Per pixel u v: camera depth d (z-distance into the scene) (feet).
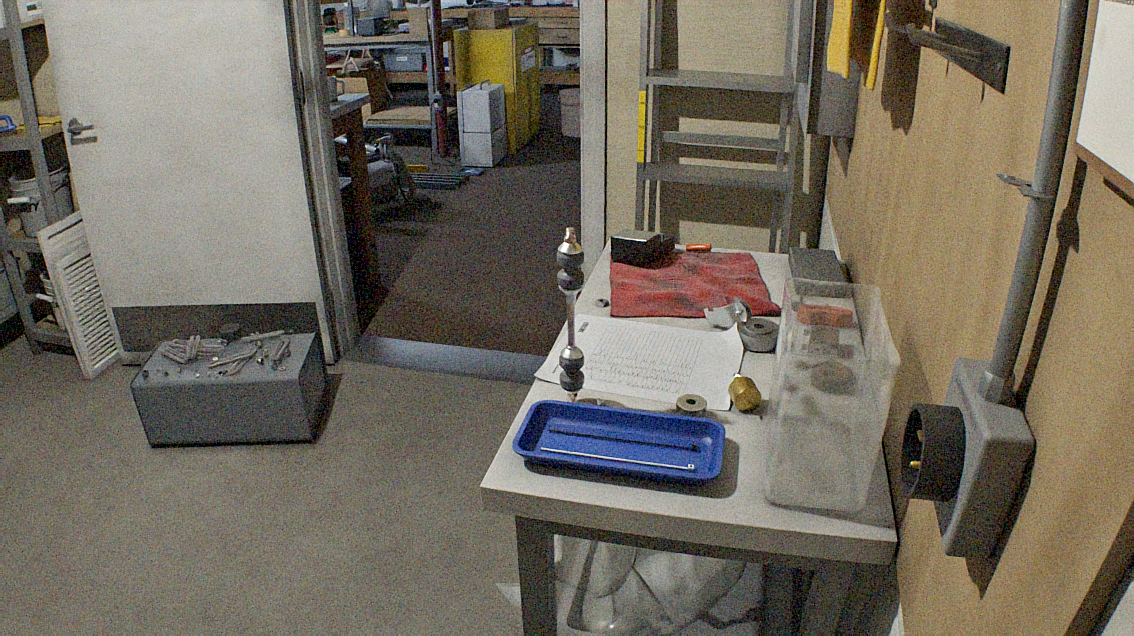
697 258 4.769
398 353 9.403
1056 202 1.442
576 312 4.136
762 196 7.162
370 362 9.230
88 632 5.325
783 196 7.108
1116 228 1.152
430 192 15.218
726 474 2.893
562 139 18.897
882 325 3.367
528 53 17.445
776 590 4.543
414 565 6.225
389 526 6.653
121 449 7.591
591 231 7.737
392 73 24.875
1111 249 1.170
